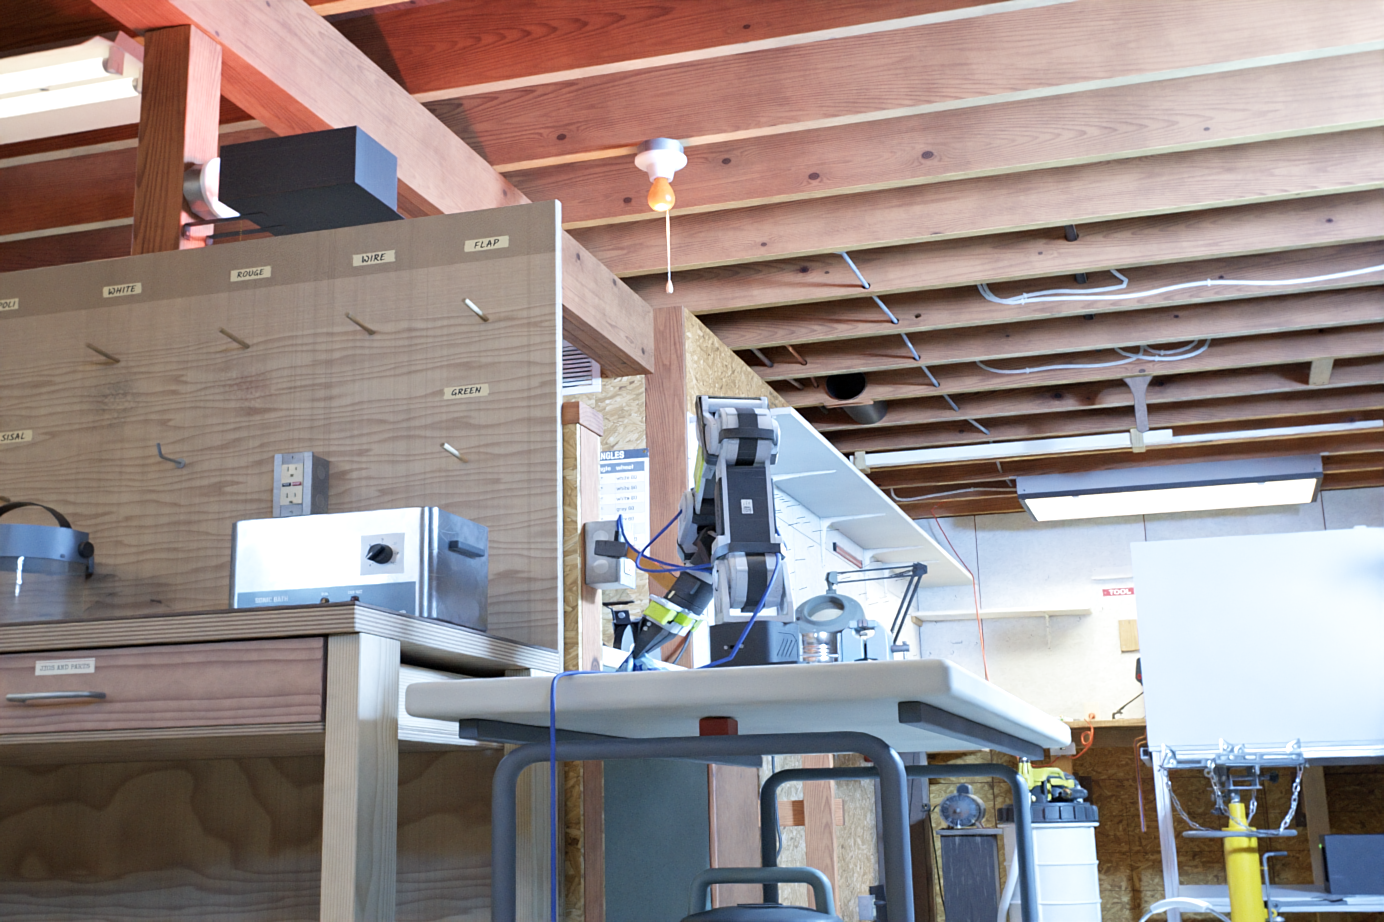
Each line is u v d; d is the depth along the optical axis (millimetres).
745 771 4256
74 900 2378
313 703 1724
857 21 3194
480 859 2211
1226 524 7981
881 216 4402
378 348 2440
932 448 7153
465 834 2226
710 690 1589
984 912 6259
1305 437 7098
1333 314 5192
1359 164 4062
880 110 3583
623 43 3338
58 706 1815
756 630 1801
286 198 2536
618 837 2343
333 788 1699
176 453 2502
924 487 7960
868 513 6302
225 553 2437
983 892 6276
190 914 2319
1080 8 3500
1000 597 8221
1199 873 7659
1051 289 5059
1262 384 6005
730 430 1894
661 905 2490
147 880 2351
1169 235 4575
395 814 1764
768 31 3247
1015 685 8101
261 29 2902
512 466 2331
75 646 1815
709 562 2077
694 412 4895
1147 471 7241
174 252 2590
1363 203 4439
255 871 2305
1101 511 7800
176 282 2575
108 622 1807
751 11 3268
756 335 5311
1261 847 7607
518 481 2323
